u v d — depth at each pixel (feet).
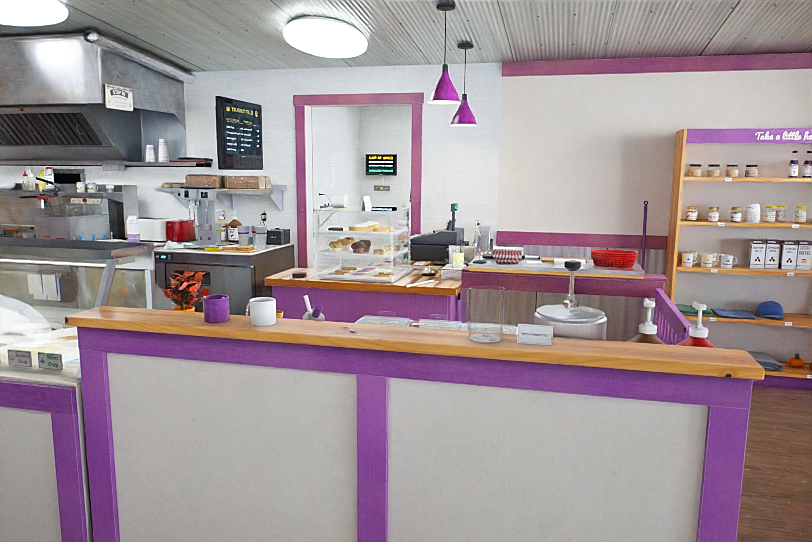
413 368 5.649
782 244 15.185
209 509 6.488
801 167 15.256
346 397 5.923
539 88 16.498
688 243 16.125
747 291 15.968
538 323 5.911
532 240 17.086
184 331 5.973
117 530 6.773
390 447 5.895
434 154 17.418
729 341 16.253
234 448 6.303
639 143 16.127
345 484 6.068
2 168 20.894
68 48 15.581
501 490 5.699
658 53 15.390
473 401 5.632
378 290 11.427
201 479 6.455
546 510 5.626
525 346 5.351
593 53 15.588
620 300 10.975
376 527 5.993
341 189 25.168
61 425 6.628
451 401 5.681
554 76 16.365
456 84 16.986
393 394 5.805
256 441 6.230
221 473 6.386
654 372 5.156
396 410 5.822
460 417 5.684
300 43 14.411
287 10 13.251
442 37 14.746
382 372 5.726
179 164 18.415
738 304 16.066
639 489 5.399
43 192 18.094
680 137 15.150
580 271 10.812
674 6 12.305
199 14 13.739
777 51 14.930
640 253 16.521
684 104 15.741
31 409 6.682
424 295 11.340
